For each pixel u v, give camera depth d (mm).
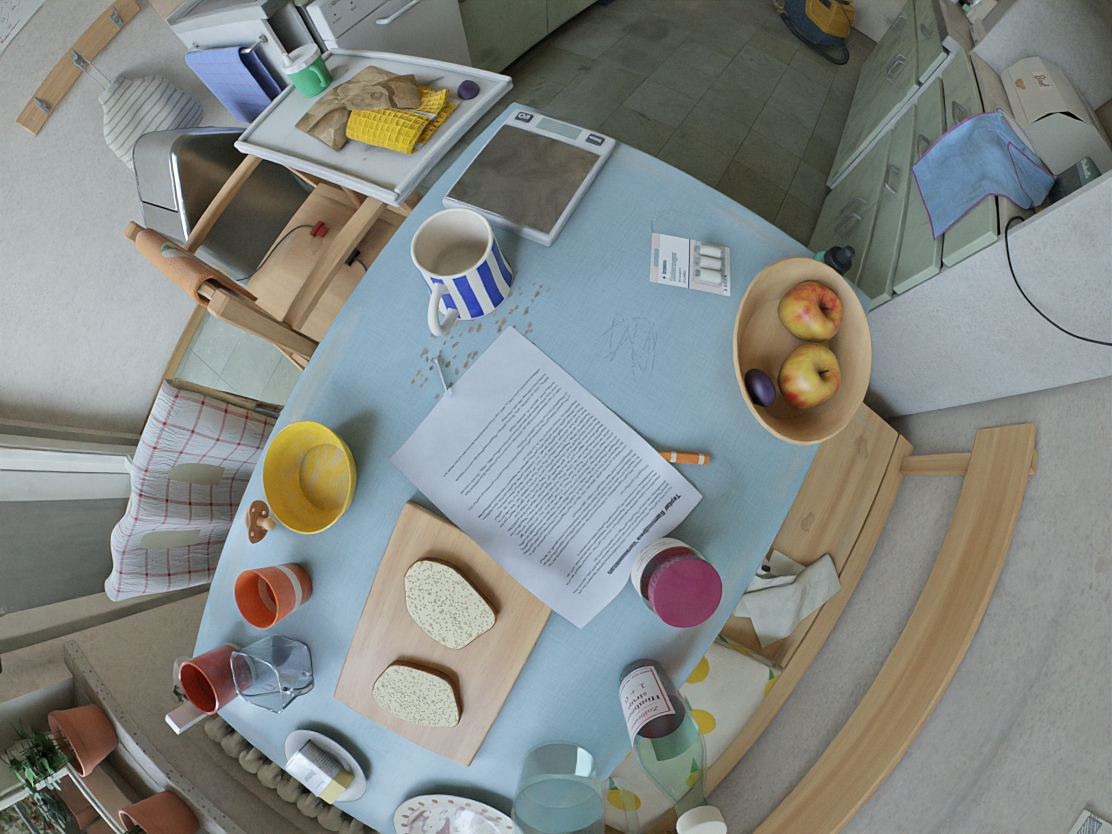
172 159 482
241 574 360
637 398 458
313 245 661
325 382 461
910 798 304
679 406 457
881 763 366
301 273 656
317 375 461
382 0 557
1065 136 215
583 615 438
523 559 430
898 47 749
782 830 423
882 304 594
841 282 409
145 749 308
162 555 438
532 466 452
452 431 455
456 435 455
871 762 384
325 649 436
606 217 475
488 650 422
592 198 477
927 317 529
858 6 1207
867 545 728
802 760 558
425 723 401
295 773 374
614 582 438
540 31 1169
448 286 386
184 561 481
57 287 554
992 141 307
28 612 296
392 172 470
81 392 793
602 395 458
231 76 542
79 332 705
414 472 449
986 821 167
